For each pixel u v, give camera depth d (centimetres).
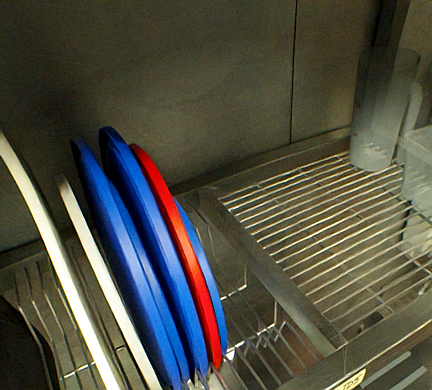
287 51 54.8
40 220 24.4
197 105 52.2
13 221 47.4
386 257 110.7
